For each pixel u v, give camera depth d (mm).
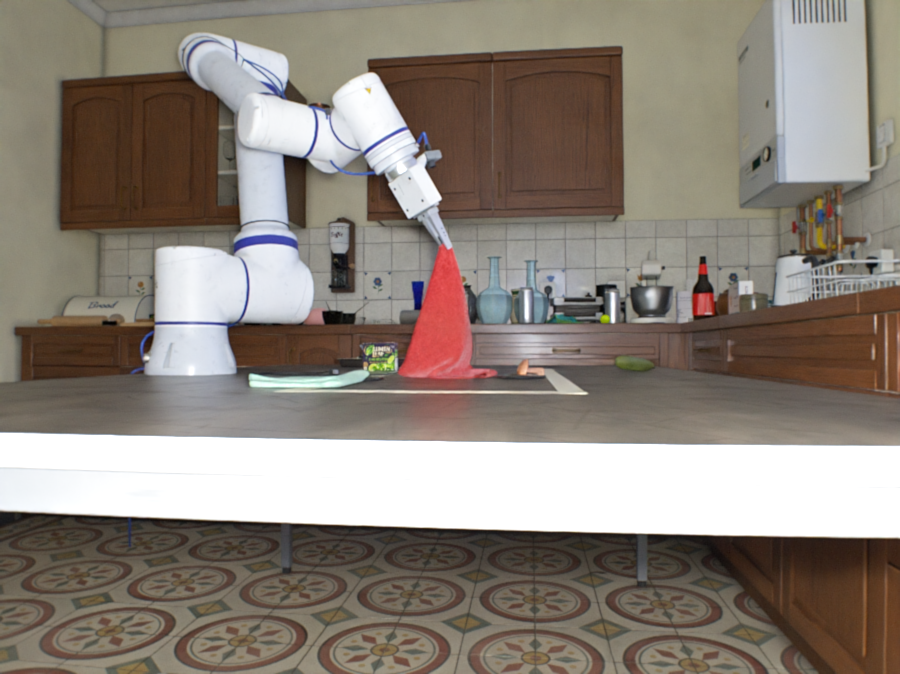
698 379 1191
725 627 1850
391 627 1866
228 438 409
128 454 416
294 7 3490
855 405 635
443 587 2184
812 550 1461
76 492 430
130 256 3599
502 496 399
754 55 2534
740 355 1982
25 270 3077
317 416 544
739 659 1654
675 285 3244
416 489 405
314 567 2385
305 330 2834
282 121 1209
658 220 3260
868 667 1199
